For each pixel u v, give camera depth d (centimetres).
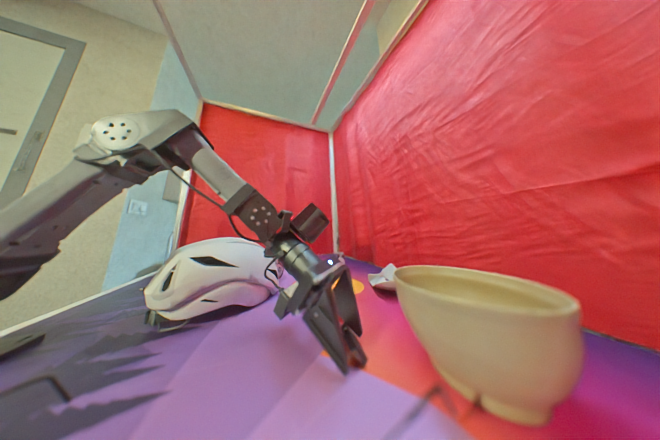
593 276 24.6
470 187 40.4
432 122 50.4
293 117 192.2
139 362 19.9
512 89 33.9
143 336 24.9
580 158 26.1
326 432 12.7
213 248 31.9
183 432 12.9
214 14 99.8
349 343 20.1
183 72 133.1
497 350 12.4
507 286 20.1
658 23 21.8
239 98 163.3
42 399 15.6
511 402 12.8
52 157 76.7
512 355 12.0
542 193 29.5
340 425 13.2
